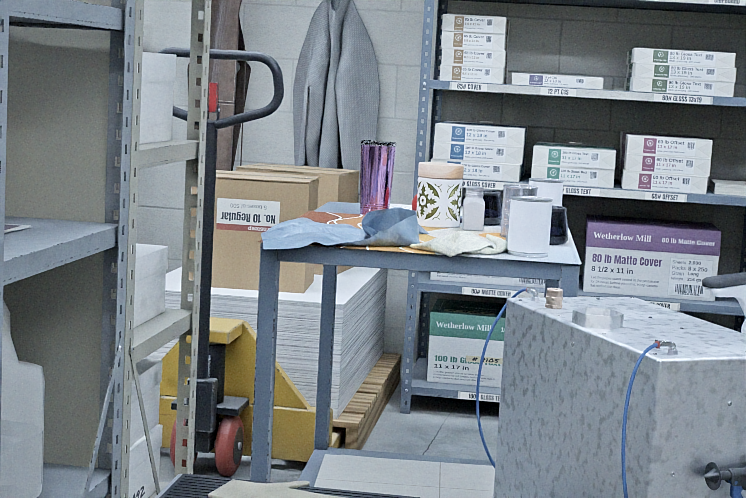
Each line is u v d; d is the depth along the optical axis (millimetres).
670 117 4857
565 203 4951
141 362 2276
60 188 1913
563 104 4909
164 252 2253
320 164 4951
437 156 4497
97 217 1910
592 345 1817
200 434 3729
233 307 4053
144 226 5203
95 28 1812
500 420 2091
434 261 2483
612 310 1900
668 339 1791
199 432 3729
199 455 3969
